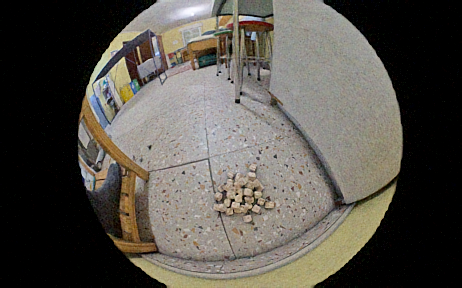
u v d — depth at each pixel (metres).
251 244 0.156
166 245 0.122
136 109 0.686
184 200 0.228
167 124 0.437
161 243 0.120
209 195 0.242
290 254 0.088
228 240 0.165
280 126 0.389
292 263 0.061
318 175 0.252
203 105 0.512
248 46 1.173
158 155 0.322
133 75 1.557
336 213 0.134
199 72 1.108
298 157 0.300
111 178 0.099
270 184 0.255
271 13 0.325
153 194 0.225
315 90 0.193
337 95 0.135
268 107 0.473
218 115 0.446
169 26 1.545
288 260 0.071
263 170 0.282
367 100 0.061
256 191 0.227
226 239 0.167
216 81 0.754
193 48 0.979
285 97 0.331
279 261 0.079
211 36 0.920
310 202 0.206
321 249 0.056
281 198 0.228
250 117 0.427
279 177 0.265
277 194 0.236
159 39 1.547
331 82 0.136
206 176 0.276
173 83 0.956
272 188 0.248
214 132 0.382
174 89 0.779
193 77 0.961
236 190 0.232
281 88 0.334
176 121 0.444
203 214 0.208
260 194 0.218
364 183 0.081
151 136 0.393
